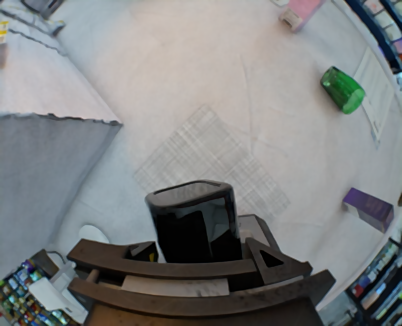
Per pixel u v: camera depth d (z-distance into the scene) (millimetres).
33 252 270
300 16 202
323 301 370
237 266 53
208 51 288
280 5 250
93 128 238
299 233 331
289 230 330
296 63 278
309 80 282
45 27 259
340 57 261
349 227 322
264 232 241
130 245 88
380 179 296
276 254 83
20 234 175
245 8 264
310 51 269
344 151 297
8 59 72
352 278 340
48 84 160
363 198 247
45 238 326
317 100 287
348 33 239
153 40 289
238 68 290
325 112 289
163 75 299
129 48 293
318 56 269
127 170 330
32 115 101
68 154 218
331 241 331
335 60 265
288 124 299
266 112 299
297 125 298
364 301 466
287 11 217
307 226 327
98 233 342
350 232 325
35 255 864
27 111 97
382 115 265
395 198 297
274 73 286
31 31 154
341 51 257
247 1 259
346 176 305
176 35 285
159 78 300
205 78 297
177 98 305
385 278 423
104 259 54
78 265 55
